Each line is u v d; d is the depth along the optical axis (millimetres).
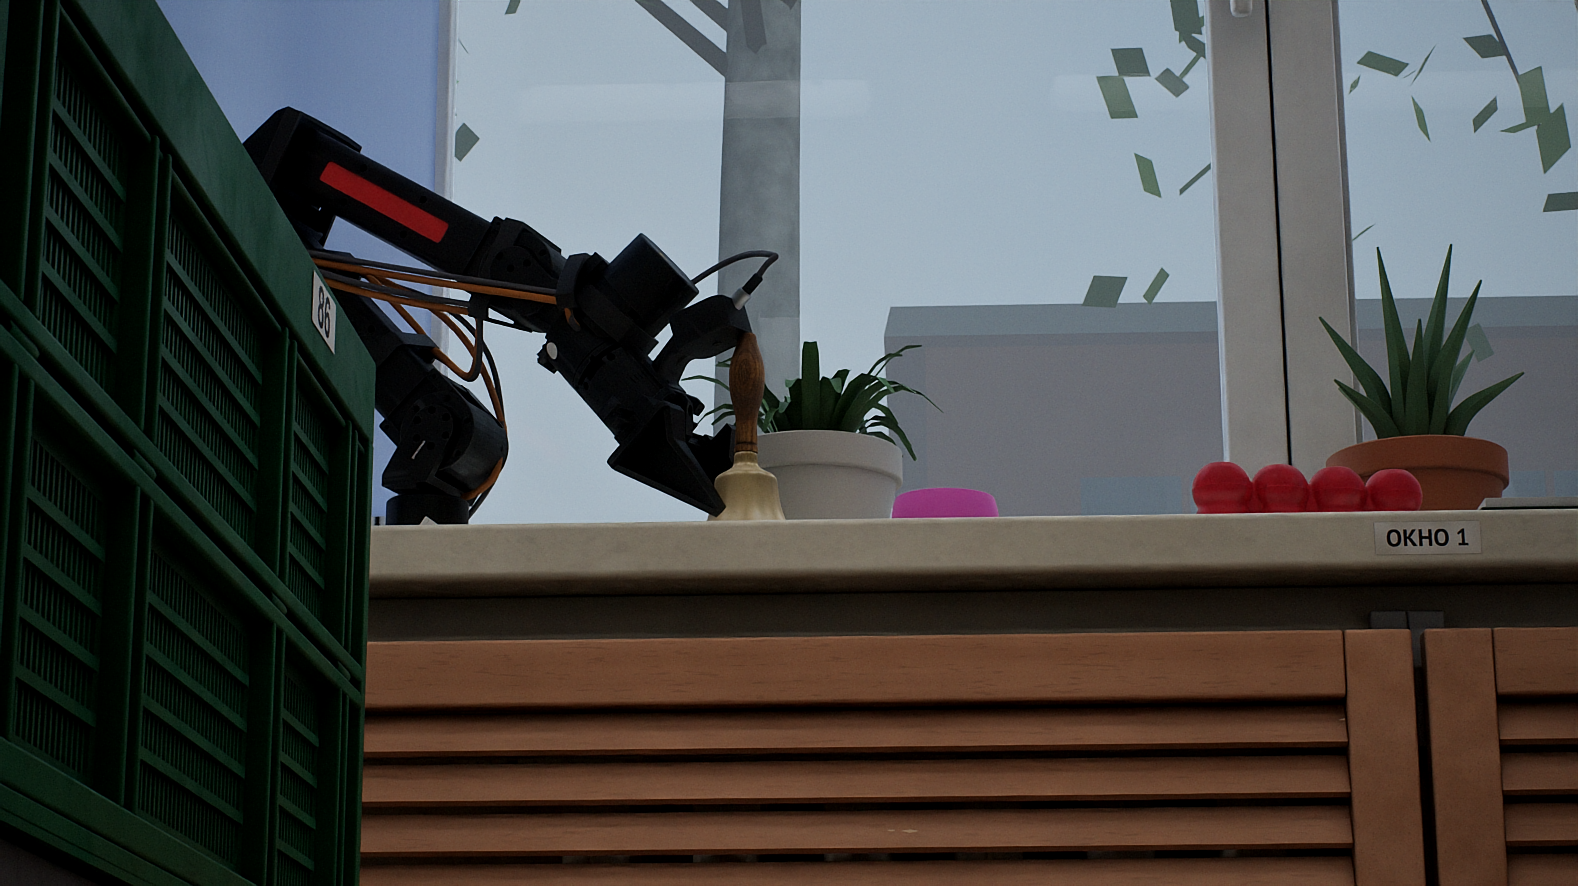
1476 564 2058
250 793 1191
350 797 1381
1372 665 2041
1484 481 2360
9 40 891
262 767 1193
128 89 1002
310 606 1328
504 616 2131
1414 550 2061
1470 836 2008
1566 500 2075
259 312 1211
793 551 2081
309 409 1332
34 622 905
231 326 1183
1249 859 2024
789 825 2040
